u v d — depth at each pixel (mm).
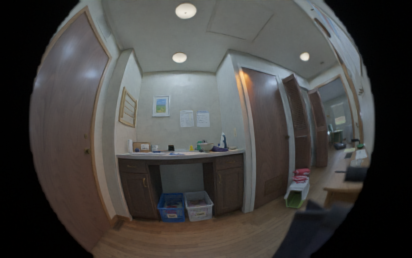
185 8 690
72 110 440
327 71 1178
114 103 1006
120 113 1068
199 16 867
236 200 1096
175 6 681
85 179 489
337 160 1112
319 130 1588
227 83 1617
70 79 352
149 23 845
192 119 1862
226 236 658
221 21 939
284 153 1305
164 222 914
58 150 245
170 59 1642
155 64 1701
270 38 1094
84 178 480
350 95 610
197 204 1273
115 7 392
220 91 1929
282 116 1413
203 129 1866
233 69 1381
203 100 1962
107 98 994
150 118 1733
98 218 401
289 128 1388
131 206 848
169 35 1126
